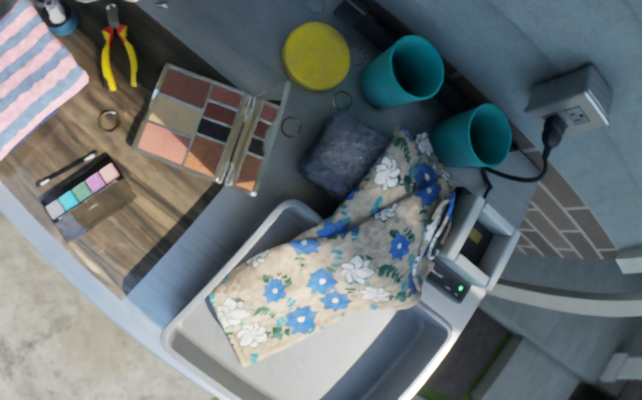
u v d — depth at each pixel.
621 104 0.282
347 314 0.423
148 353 1.083
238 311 0.417
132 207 0.486
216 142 0.506
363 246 0.395
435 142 0.492
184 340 0.411
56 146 0.512
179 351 0.377
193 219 0.481
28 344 1.076
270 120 0.416
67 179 0.497
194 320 0.432
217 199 0.491
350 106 0.530
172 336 0.399
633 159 0.285
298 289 0.426
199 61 0.555
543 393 0.733
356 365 0.399
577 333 0.789
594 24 0.277
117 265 0.459
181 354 0.373
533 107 0.374
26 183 0.493
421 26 0.515
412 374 0.351
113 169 0.496
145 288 0.449
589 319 0.800
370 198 0.419
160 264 0.461
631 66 0.249
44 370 1.042
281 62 0.556
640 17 0.210
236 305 0.419
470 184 0.487
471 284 0.407
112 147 0.513
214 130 0.512
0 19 0.545
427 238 0.395
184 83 0.534
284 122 0.526
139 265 0.459
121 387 1.031
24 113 0.468
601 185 0.372
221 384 0.358
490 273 0.382
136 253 0.465
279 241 0.468
